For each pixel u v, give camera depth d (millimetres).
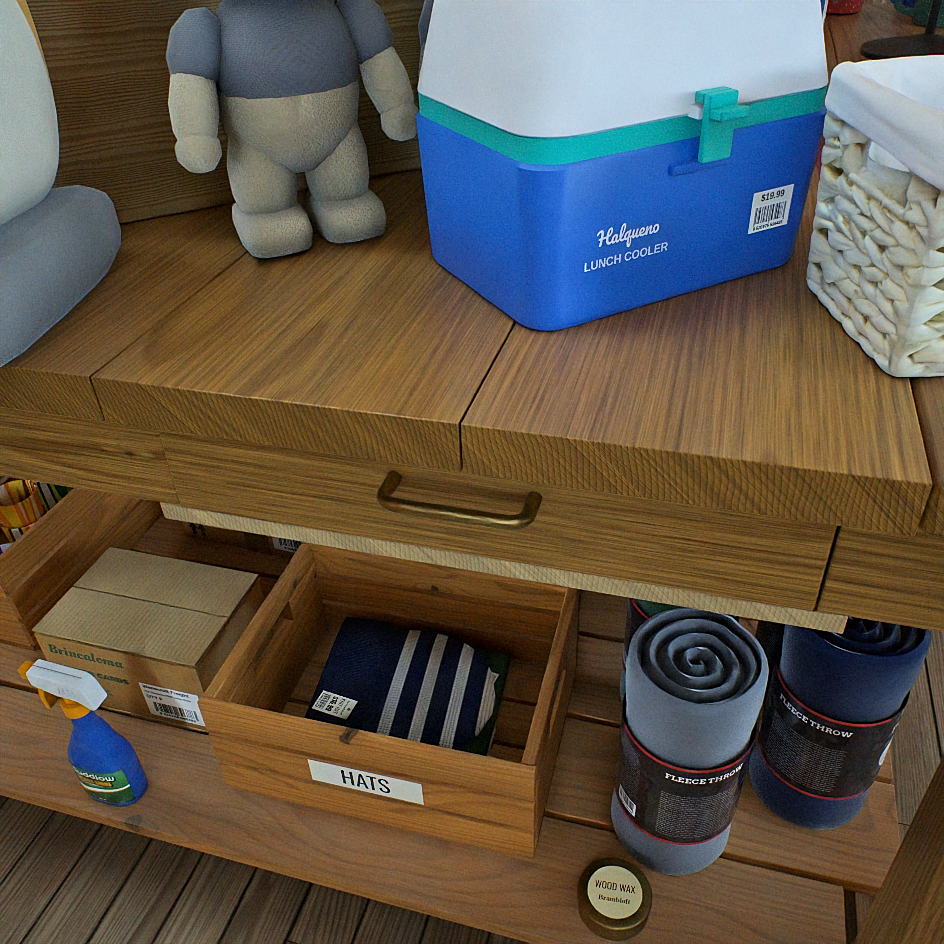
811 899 964
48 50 666
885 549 524
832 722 913
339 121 645
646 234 546
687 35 493
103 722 1041
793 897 966
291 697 1211
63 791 1113
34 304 554
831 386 493
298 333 573
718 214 567
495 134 512
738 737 856
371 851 1031
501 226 540
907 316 466
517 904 972
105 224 639
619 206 524
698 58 502
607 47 473
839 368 509
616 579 601
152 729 1187
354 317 589
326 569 1237
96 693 988
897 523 435
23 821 1247
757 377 504
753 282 610
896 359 485
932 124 419
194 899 1144
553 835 1038
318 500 632
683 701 823
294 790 1054
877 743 931
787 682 951
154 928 1115
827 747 937
